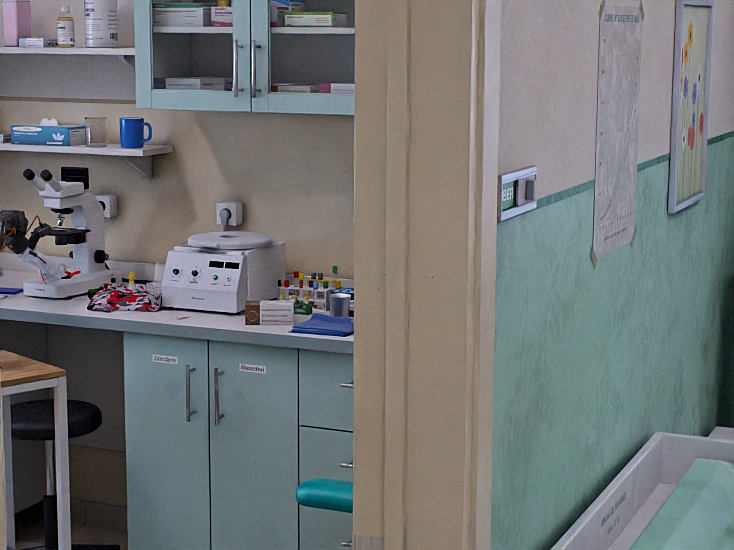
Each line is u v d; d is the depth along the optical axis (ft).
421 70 6.126
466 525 6.395
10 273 17.007
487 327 6.385
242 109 14.541
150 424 14.571
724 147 11.649
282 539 14.175
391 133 6.174
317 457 13.892
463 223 6.154
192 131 16.080
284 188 15.746
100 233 16.179
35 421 14.917
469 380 6.296
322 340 13.562
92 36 15.731
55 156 16.824
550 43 7.091
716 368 12.025
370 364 6.419
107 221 16.680
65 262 16.915
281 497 14.110
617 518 8.634
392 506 6.431
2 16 16.824
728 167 11.881
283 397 13.939
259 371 13.997
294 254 15.816
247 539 14.329
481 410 6.389
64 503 13.690
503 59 6.455
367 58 6.212
